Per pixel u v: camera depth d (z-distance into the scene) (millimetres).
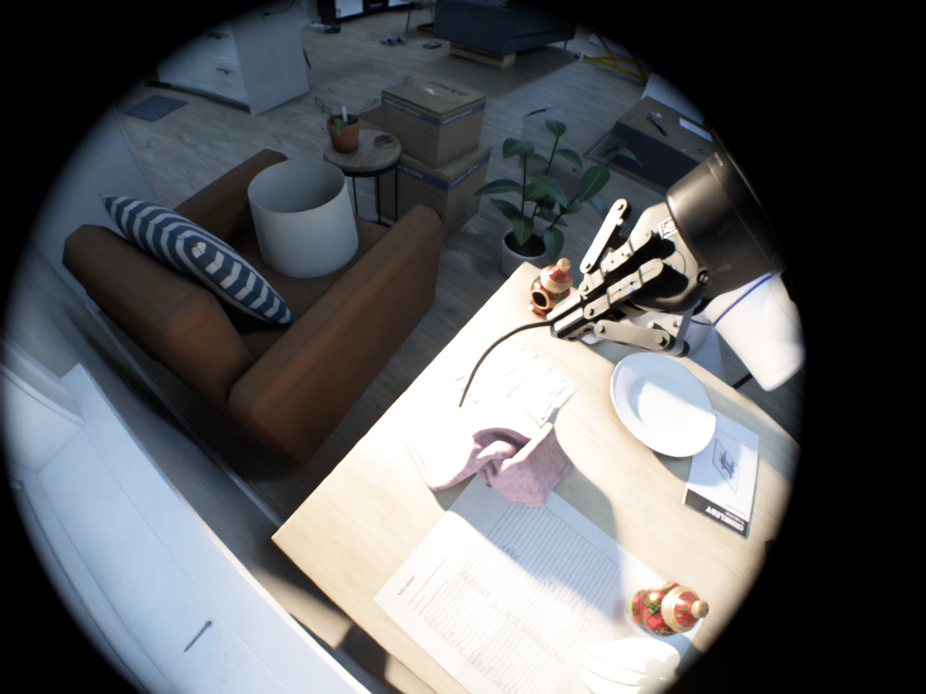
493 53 3173
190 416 1394
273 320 990
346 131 1307
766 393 1481
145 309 643
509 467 497
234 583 344
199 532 366
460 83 3007
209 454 1220
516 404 611
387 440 577
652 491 539
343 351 944
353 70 3150
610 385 632
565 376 640
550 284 625
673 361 639
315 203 1276
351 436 1366
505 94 2913
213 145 2432
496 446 513
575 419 599
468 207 1887
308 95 2843
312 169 1141
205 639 317
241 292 830
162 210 733
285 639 321
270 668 308
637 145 2179
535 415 601
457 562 491
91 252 712
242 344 843
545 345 672
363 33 3882
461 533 510
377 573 484
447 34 3102
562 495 538
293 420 897
